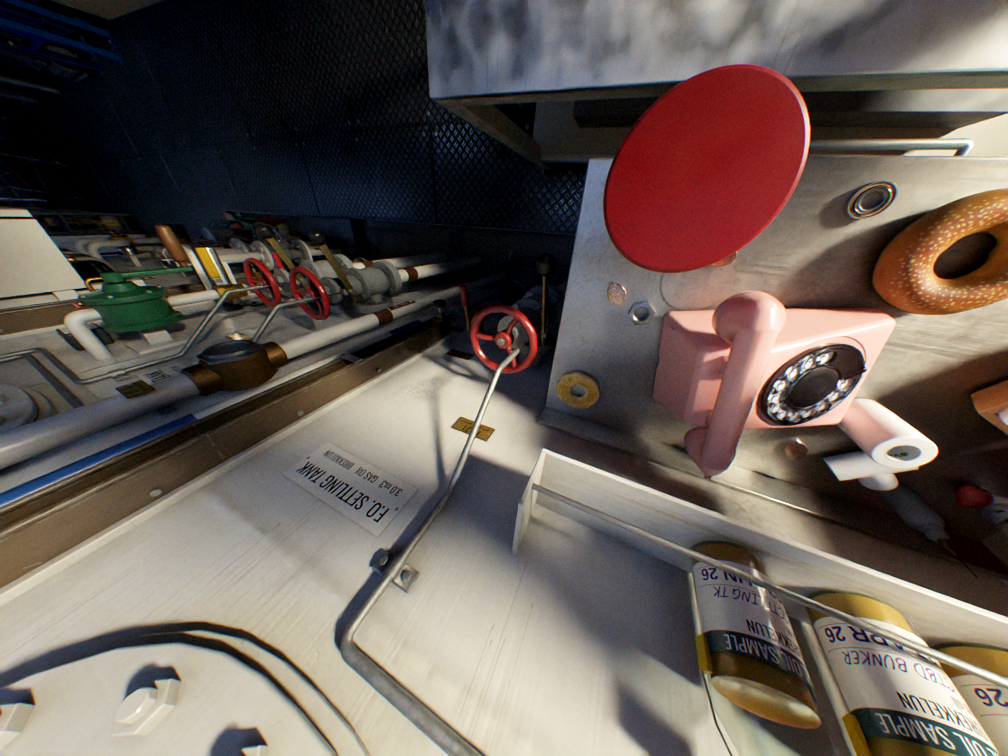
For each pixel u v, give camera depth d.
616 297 0.361
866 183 0.230
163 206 2.497
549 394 0.497
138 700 0.156
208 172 1.955
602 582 0.269
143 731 0.155
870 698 0.167
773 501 0.358
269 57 1.310
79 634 0.211
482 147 1.101
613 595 0.260
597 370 0.431
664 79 0.333
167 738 0.157
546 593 0.259
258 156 1.662
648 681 0.210
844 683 0.182
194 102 1.677
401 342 0.606
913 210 0.226
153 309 0.602
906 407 0.289
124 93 1.942
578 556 0.290
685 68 0.321
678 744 0.183
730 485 0.375
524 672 0.211
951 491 0.306
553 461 0.288
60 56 1.775
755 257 0.285
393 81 1.123
